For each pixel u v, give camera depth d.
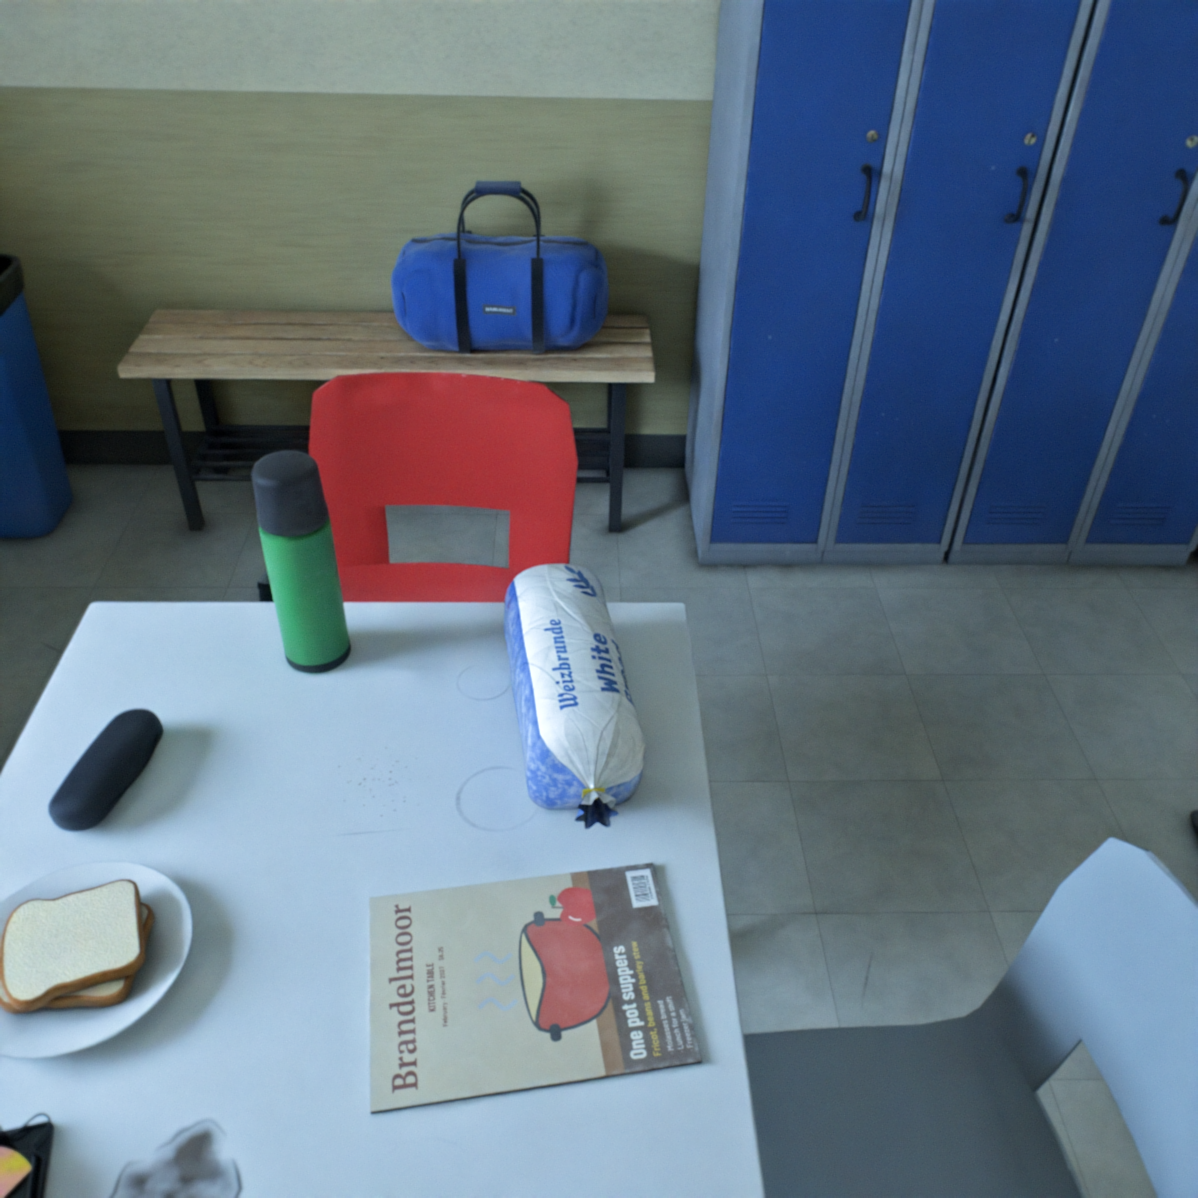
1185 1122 0.967
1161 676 2.445
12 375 2.499
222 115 2.466
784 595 2.634
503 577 1.850
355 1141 0.890
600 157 2.548
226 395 2.892
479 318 2.477
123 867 1.069
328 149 2.518
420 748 1.224
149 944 1.016
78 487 2.911
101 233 2.620
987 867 2.026
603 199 2.608
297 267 2.686
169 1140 0.887
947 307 2.313
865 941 1.897
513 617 1.253
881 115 2.071
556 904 1.064
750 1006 1.797
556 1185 0.867
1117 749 2.268
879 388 2.425
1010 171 2.143
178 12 2.337
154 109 2.454
